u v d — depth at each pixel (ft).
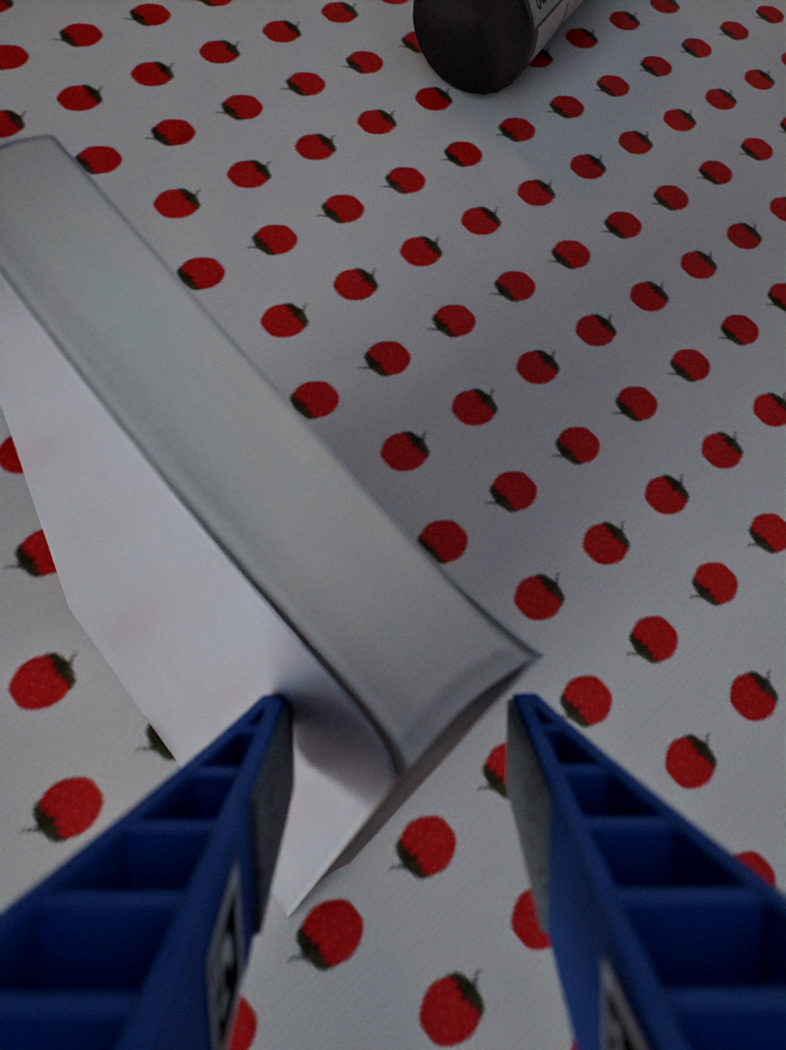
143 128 1.432
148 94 1.472
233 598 0.457
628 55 1.788
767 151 1.721
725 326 1.467
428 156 1.529
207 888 0.291
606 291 1.454
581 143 1.625
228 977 0.314
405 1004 0.906
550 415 1.308
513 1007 0.923
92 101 1.440
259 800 0.371
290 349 1.276
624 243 1.518
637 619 1.172
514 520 1.209
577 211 1.534
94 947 0.284
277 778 0.425
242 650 0.498
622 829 0.334
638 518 1.249
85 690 0.995
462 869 0.979
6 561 1.048
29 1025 0.232
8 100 1.406
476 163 1.544
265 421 0.471
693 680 1.144
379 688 0.412
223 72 1.533
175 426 0.459
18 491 1.093
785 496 1.319
